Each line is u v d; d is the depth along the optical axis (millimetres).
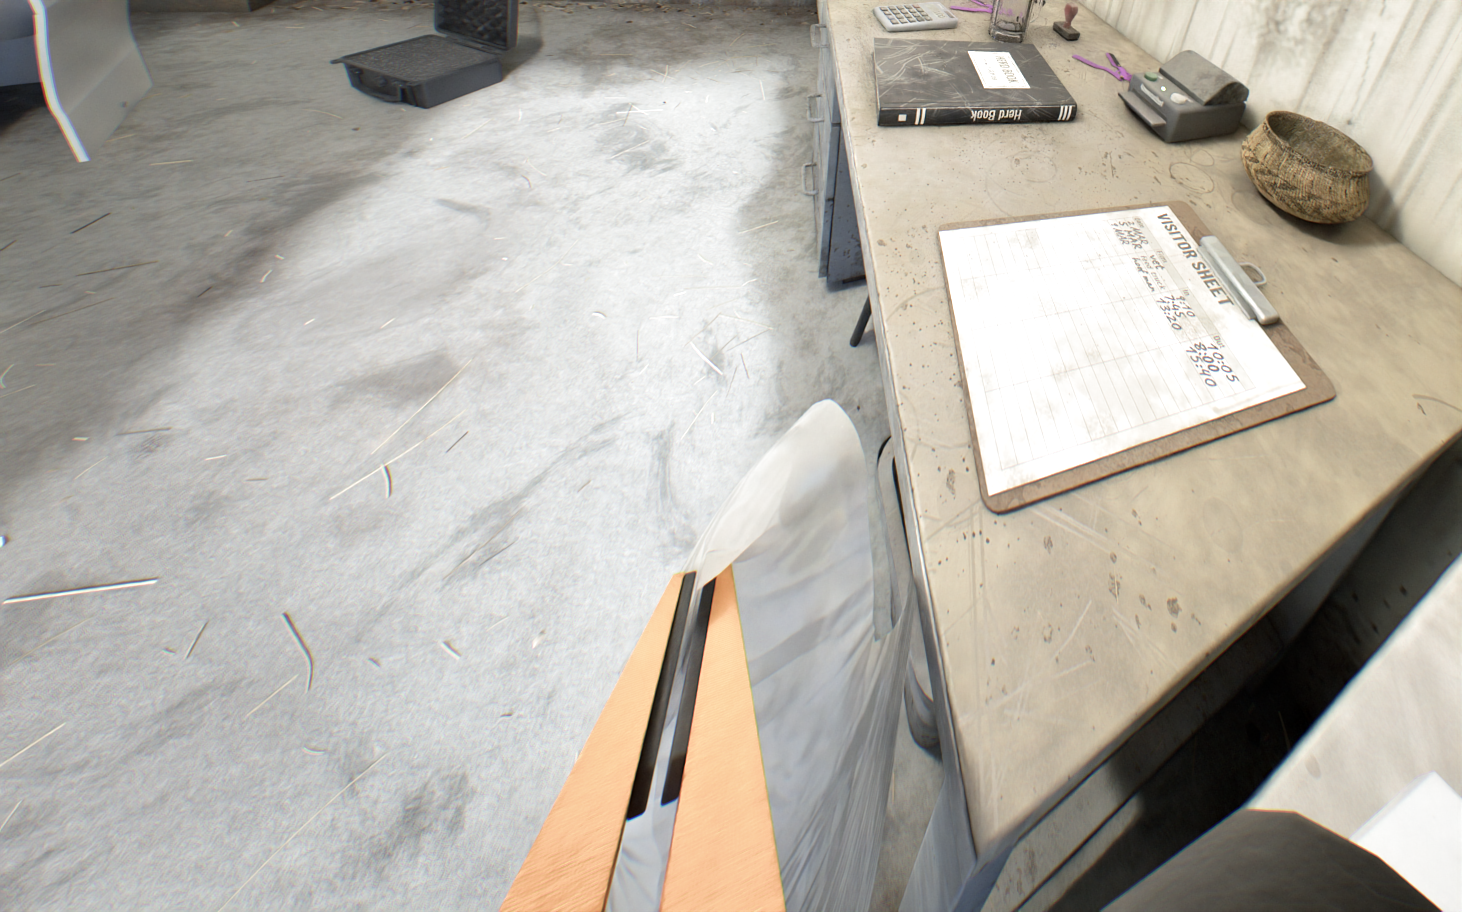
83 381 773
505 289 1027
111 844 482
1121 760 563
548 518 741
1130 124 763
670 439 857
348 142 1278
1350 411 402
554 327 981
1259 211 626
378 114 1383
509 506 744
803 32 2383
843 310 1137
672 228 1242
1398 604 618
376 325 922
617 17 2148
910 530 292
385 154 1268
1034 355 385
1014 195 558
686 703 68
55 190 1023
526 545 713
